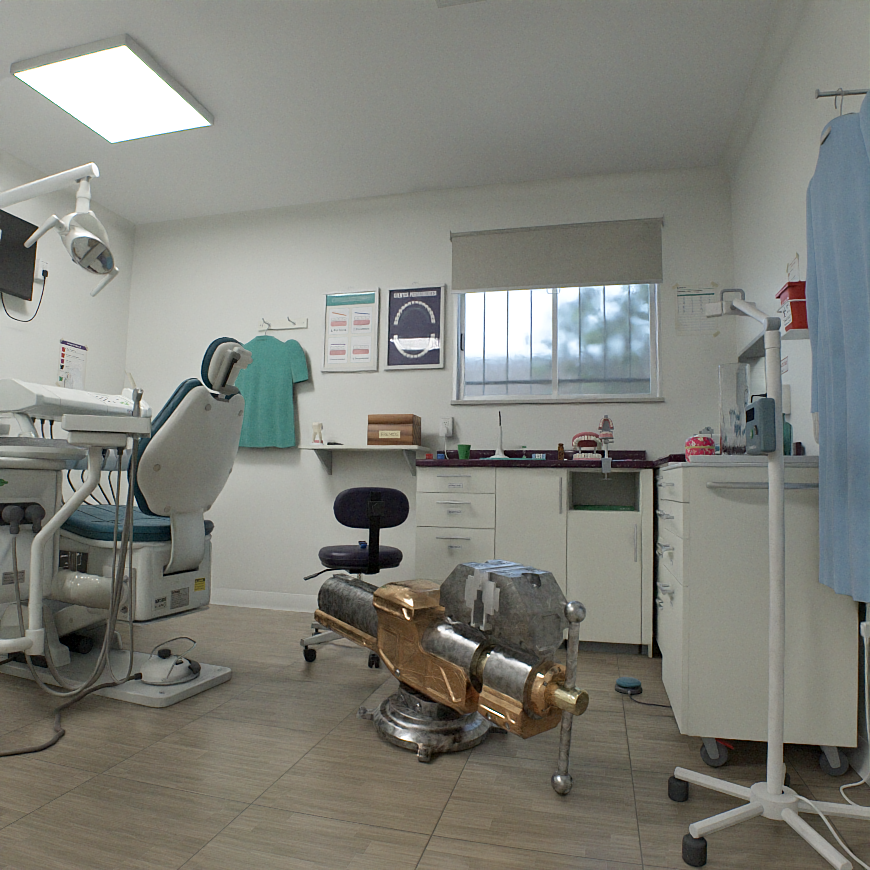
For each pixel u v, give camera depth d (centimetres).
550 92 263.6
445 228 361.9
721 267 322.1
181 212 390.6
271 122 289.7
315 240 382.5
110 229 395.9
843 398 135.1
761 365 310.1
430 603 189.2
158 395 402.9
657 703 217.7
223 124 291.1
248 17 220.1
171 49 236.9
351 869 119.7
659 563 275.4
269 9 216.2
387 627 197.4
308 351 377.9
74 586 203.5
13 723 183.5
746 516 165.1
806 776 159.1
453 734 177.1
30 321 337.7
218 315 395.9
